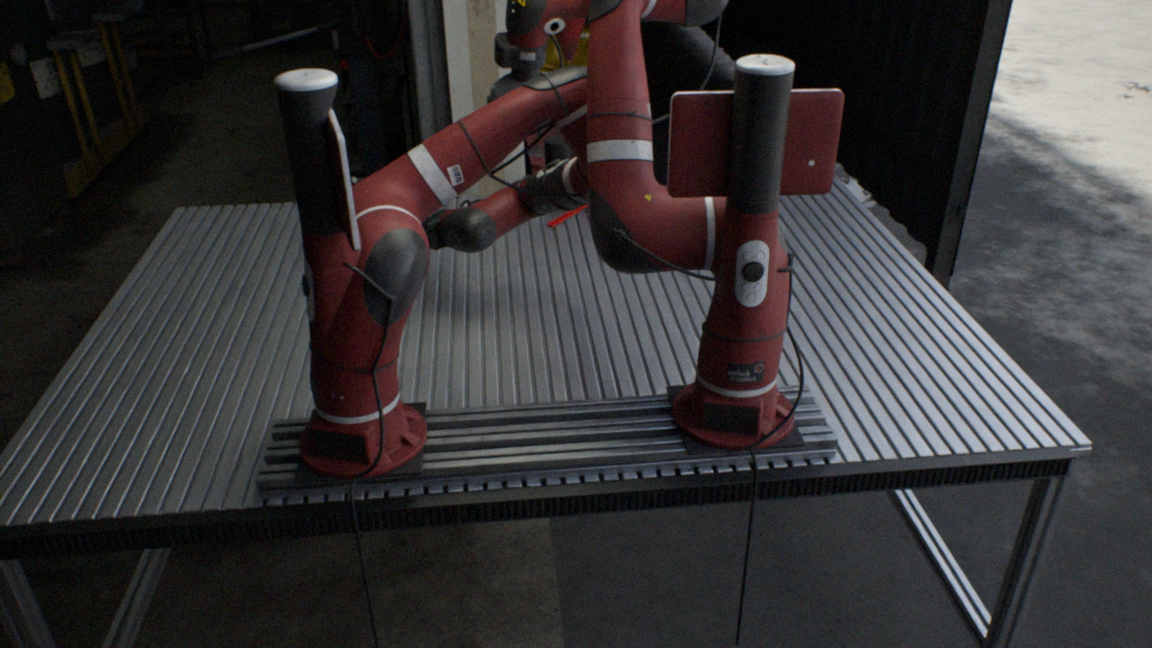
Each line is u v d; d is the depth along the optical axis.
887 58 4.186
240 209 2.520
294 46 7.423
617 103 1.436
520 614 2.269
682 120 1.345
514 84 1.941
